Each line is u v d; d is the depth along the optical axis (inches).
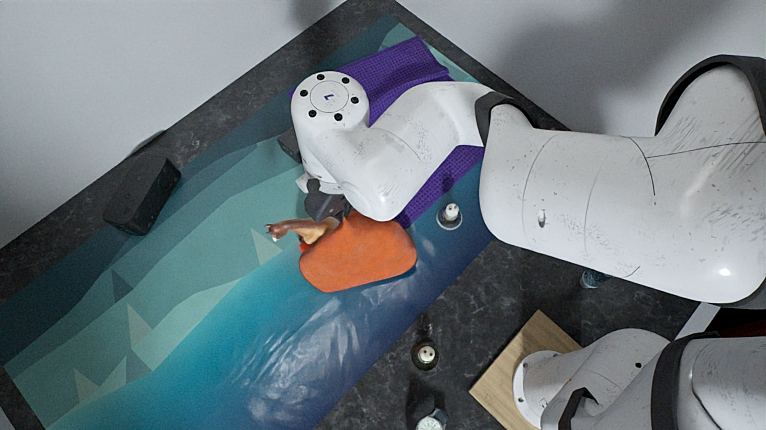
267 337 31.34
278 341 31.25
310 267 30.10
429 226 34.60
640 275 9.97
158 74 33.39
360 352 31.04
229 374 30.40
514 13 34.16
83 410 29.45
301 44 41.17
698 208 8.69
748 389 12.82
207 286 32.62
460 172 36.28
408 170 16.13
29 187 31.84
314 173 19.83
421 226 34.59
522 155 11.71
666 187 9.14
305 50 40.91
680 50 27.12
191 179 35.83
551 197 10.86
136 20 29.39
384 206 16.02
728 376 13.57
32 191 32.23
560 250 11.32
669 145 9.75
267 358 30.81
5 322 31.48
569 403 18.27
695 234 8.69
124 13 28.51
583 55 32.26
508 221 12.01
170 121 37.29
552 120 38.44
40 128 29.53
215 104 38.59
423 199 35.34
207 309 32.01
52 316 31.68
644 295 32.85
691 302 32.71
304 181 20.21
